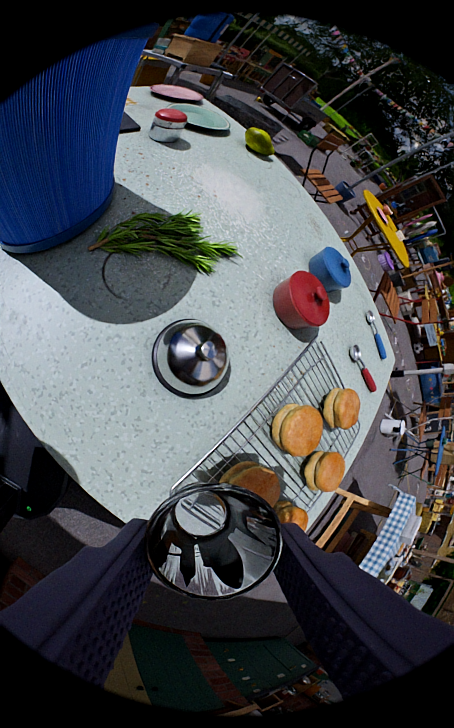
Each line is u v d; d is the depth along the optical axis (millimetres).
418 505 2908
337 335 368
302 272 267
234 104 978
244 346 262
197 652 452
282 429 225
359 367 403
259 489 187
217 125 274
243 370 258
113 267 188
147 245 201
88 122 51
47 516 531
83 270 170
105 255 183
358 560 1469
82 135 58
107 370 181
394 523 827
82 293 170
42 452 443
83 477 154
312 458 273
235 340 257
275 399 279
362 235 2390
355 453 380
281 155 1704
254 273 281
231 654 540
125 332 193
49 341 151
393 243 946
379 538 806
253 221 294
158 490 192
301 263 339
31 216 91
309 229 372
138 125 183
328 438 332
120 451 179
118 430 181
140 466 187
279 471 274
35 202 82
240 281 269
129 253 197
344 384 367
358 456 1709
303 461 298
